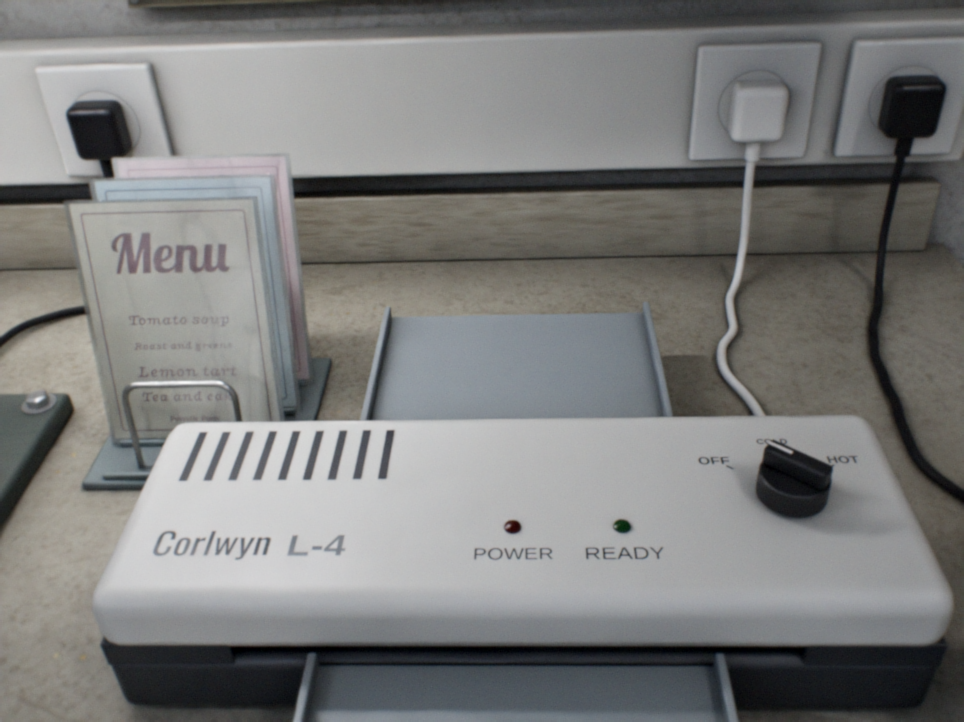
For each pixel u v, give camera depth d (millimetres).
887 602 374
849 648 387
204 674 411
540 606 381
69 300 744
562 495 427
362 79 669
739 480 430
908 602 373
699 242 750
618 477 435
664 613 378
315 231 757
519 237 753
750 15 661
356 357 662
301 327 613
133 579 396
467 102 676
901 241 744
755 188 723
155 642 400
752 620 378
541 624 384
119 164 578
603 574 387
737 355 644
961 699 420
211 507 430
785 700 407
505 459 449
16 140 705
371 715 381
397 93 674
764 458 414
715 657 388
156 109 678
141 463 563
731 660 397
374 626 388
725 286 719
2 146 708
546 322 616
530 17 673
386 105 680
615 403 542
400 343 603
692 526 408
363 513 423
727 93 656
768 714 418
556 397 549
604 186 736
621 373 566
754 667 396
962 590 470
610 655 400
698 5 665
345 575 393
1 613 484
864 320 673
